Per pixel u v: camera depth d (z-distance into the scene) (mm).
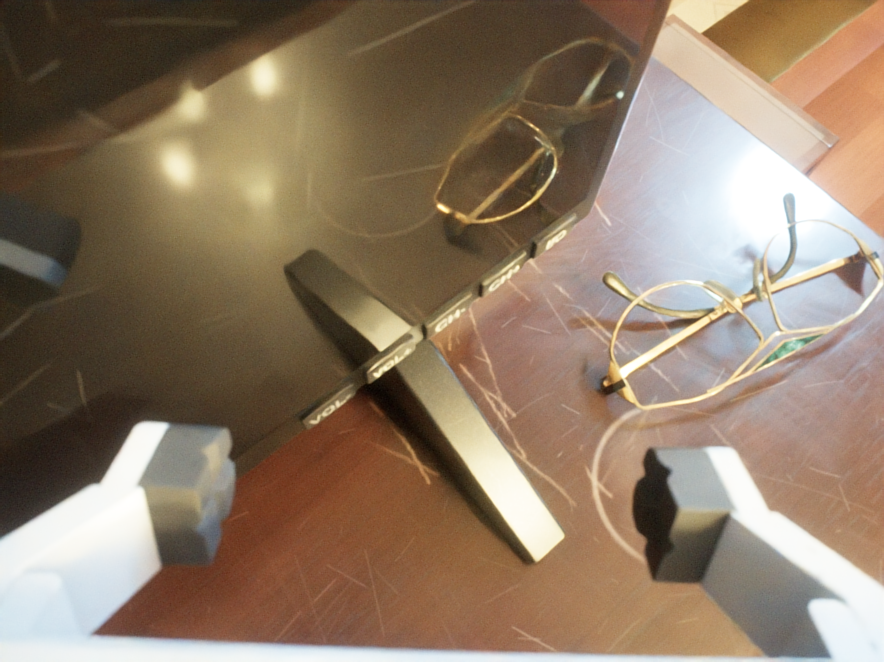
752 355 279
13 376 110
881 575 255
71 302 106
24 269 95
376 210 150
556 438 275
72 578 93
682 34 597
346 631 243
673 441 276
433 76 127
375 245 162
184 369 144
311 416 214
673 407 282
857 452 275
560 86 165
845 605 88
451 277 211
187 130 97
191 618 244
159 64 86
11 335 103
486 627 245
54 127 82
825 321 300
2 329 100
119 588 102
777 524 101
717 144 341
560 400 282
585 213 258
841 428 279
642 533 120
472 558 255
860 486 269
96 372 124
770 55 1215
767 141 548
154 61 85
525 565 254
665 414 280
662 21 178
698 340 295
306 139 116
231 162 108
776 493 268
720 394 285
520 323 296
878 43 1244
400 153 139
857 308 303
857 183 1104
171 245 113
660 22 178
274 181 119
